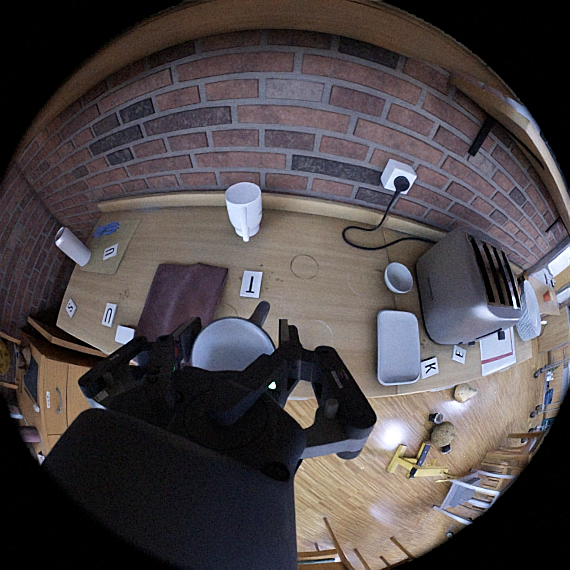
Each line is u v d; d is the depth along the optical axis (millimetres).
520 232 363
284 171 451
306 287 457
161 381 62
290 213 548
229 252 485
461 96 138
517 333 426
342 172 427
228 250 487
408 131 282
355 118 292
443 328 357
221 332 162
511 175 220
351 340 412
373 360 395
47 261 532
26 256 362
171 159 404
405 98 211
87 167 352
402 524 555
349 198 506
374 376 381
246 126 337
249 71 212
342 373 83
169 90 225
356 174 424
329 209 525
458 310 310
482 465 673
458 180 341
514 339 415
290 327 144
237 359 176
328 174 440
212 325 138
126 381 80
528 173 166
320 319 429
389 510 682
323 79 223
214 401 57
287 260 484
